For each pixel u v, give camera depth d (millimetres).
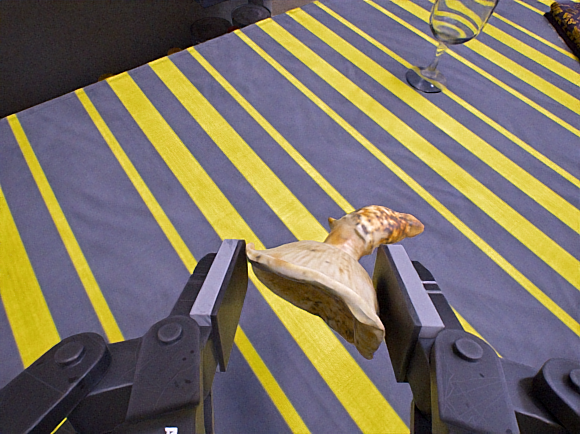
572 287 275
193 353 59
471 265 281
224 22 1111
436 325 67
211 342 71
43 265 265
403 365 74
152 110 362
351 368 235
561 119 385
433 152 348
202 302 73
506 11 512
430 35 465
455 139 359
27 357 229
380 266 97
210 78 395
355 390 228
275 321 250
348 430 216
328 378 231
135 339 68
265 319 250
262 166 328
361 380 231
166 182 313
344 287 73
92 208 294
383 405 224
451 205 313
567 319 260
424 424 65
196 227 289
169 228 287
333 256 89
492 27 485
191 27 1091
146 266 268
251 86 390
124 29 1069
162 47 1198
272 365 234
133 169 319
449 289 269
